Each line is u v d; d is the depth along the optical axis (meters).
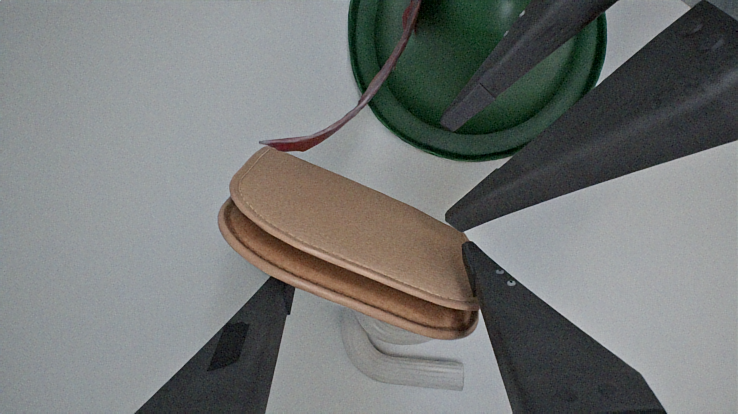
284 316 0.177
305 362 0.435
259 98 0.458
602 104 0.125
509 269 0.430
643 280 0.422
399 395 0.427
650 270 0.423
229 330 0.157
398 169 0.444
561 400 0.117
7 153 0.469
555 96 0.436
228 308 0.443
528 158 0.140
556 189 0.137
